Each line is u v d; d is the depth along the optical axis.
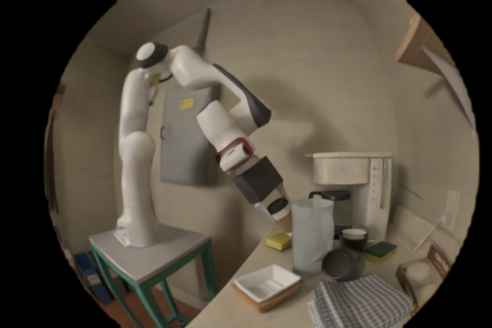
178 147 0.896
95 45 0.713
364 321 0.125
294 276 0.314
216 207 0.935
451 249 0.152
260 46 0.869
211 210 0.945
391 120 0.678
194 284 1.004
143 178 0.481
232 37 0.923
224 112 0.426
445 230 0.244
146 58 0.393
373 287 0.204
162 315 0.295
